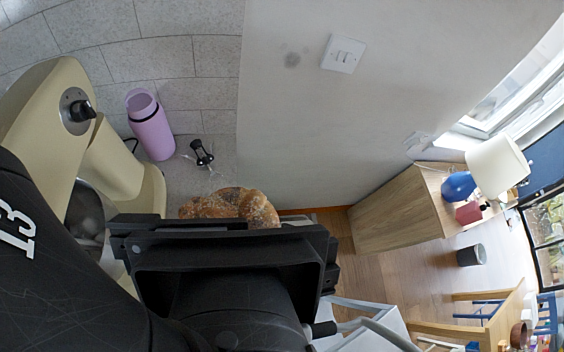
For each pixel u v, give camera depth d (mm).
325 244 97
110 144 277
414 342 1049
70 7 156
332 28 306
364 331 435
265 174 835
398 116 561
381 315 474
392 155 806
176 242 80
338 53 349
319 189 1075
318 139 646
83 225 291
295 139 634
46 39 177
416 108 525
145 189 396
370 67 391
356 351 401
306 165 804
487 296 923
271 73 397
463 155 875
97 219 309
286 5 262
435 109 529
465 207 688
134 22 229
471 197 809
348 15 280
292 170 830
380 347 410
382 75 412
